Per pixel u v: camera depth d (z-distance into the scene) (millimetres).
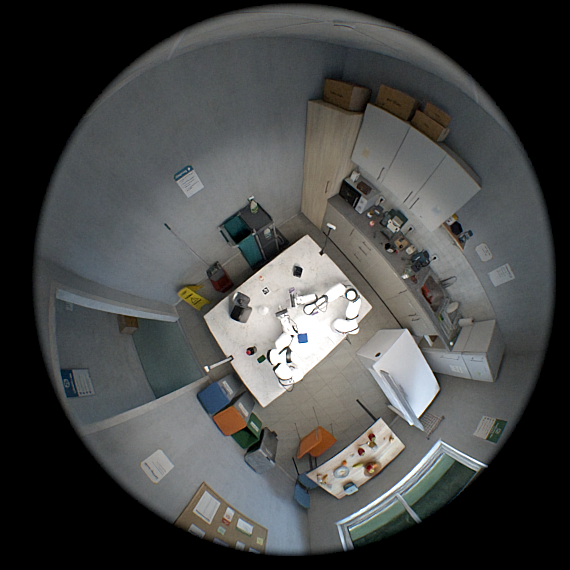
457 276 1364
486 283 996
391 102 731
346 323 1304
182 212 1353
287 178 2020
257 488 959
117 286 1207
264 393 1446
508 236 583
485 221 777
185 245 1632
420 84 492
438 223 1099
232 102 798
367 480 1057
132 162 633
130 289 1409
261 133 1222
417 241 1713
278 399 2011
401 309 2012
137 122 444
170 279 1910
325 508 866
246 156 1356
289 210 2713
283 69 704
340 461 1136
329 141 1339
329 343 1620
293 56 604
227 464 1035
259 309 1638
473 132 433
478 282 1097
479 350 945
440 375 1781
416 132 753
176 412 1092
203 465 812
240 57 472
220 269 2283
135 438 490
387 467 1080
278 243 2635
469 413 813
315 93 1059
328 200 2003
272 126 1215
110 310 1058
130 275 1299
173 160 893
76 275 638
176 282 2053
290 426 1868
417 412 1290
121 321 1948
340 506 816
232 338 1625
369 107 893
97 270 871
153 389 1900
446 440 803
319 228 2776
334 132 1207
